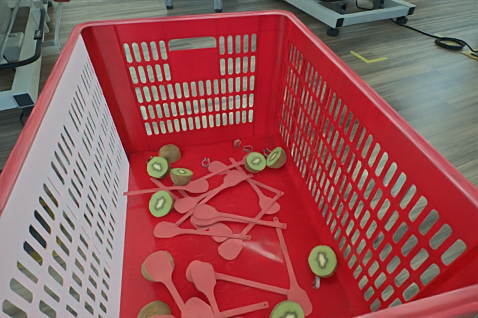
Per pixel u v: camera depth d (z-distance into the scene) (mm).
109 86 648
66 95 418
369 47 1359
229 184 703
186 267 564
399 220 359
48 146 342
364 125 401
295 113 654
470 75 1177
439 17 1679
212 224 630
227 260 576
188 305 484
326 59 476
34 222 290
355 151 432
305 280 549
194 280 514
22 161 286
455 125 932
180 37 606
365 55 1296
